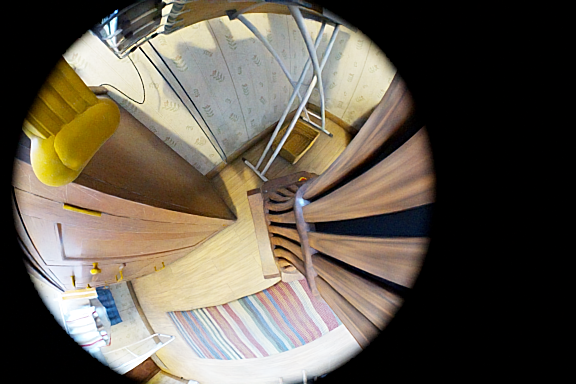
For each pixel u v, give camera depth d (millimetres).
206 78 306
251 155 815
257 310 423
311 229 116
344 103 394
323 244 75
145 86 219
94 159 75
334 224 78
